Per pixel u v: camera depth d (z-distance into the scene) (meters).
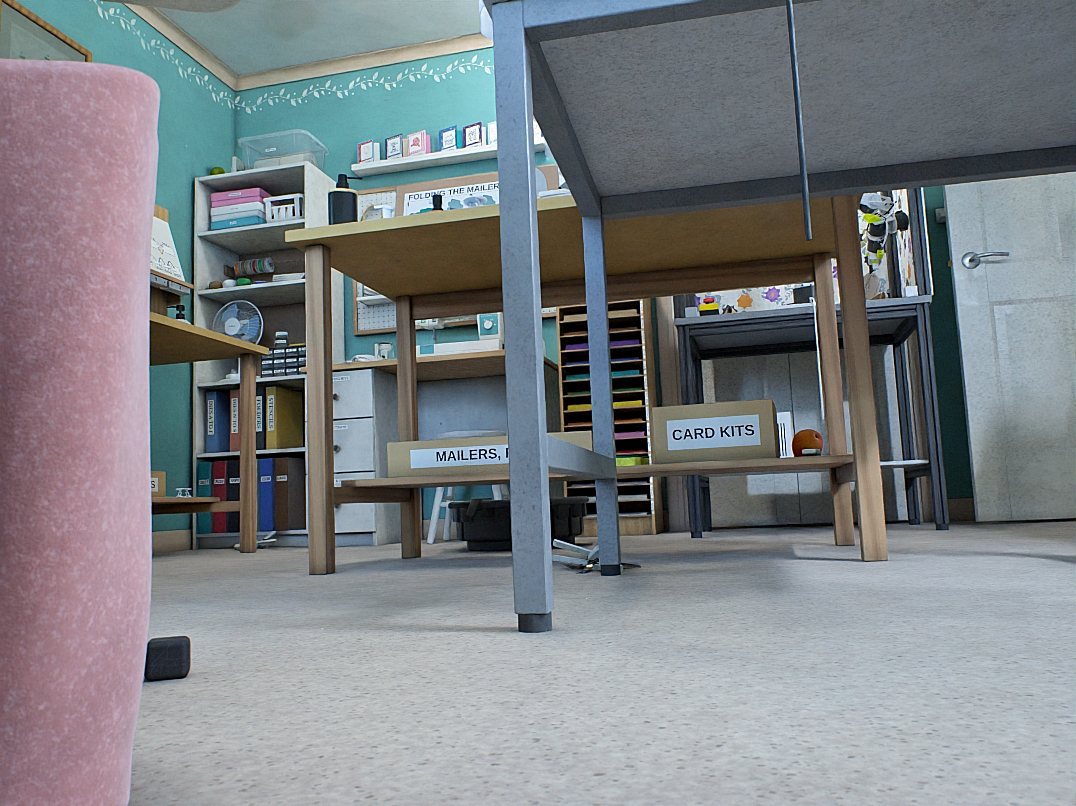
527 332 0.959
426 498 3.958
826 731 0.493
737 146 1.458
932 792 0.385
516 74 0.995
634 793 0.402
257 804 0.408
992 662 0.663
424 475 2.101
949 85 1.265
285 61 4.263
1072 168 1.517
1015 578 1.246
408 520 2.457
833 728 0.498
